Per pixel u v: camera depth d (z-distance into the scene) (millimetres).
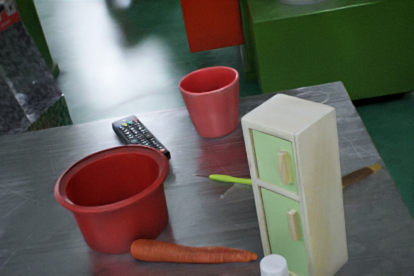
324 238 645
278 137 587
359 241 725
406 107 2598
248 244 755
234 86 974
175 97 3107
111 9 4835
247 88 3052
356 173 840
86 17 4753
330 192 631
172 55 3662
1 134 2107
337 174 632
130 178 871
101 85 3430
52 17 4931
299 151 572
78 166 839
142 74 3471
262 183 640
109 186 871
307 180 594
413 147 2313
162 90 3216
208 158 958
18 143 1127
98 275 753
